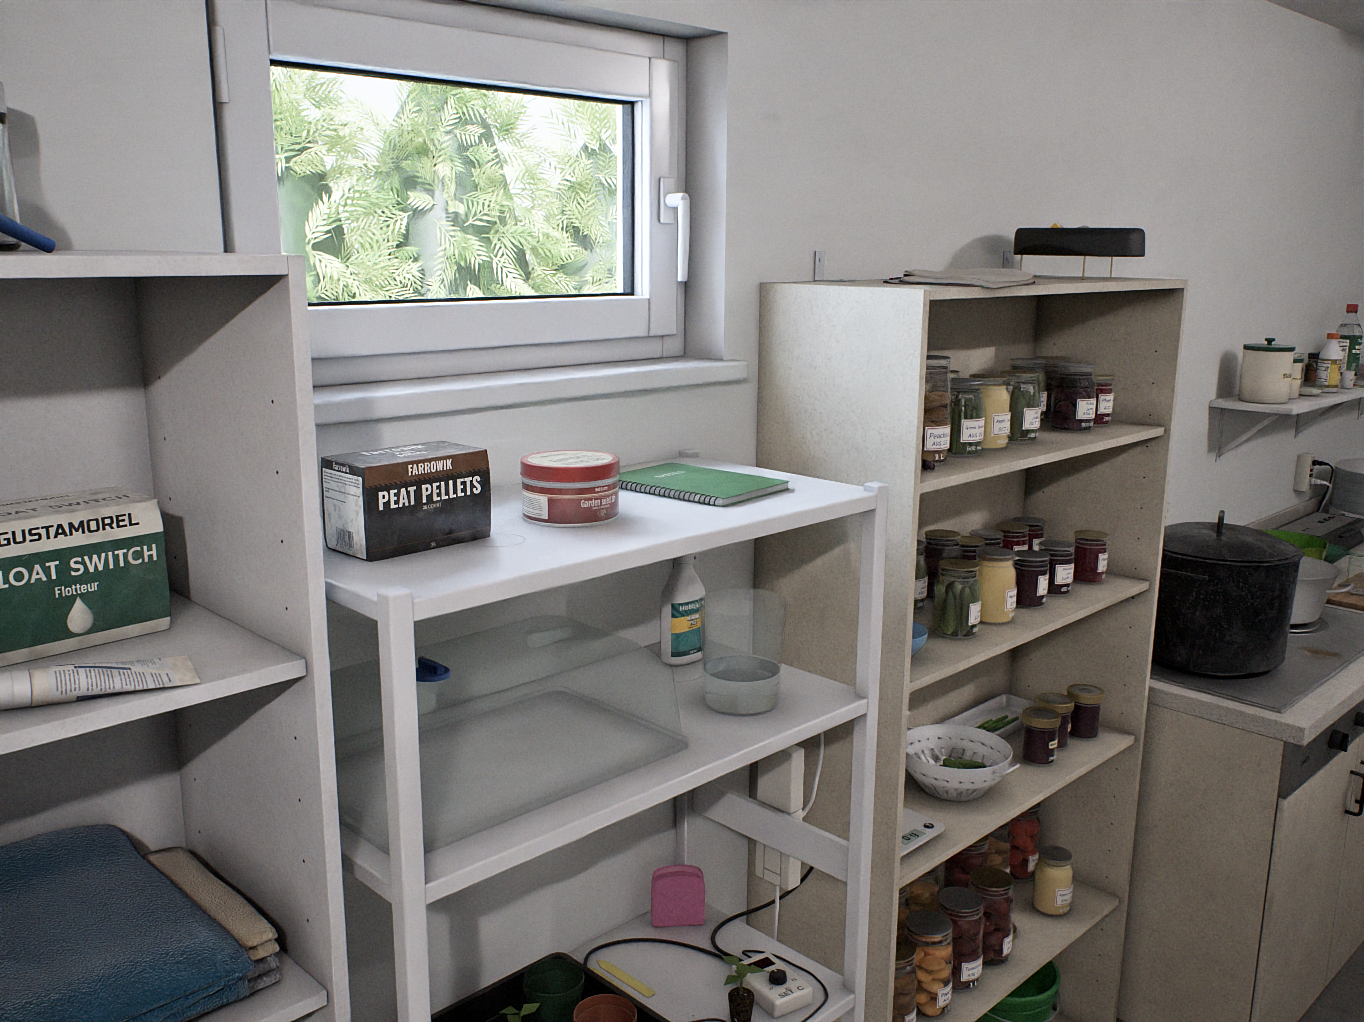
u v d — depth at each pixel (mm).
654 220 1839
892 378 1778
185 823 1380
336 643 1496
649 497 1553
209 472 1186
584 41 1719
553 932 1845
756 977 1748
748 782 2127
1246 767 2430
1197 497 3348
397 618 1093
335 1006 1164
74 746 1283
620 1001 1615
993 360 2465
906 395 1765
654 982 1781
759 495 1562
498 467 1628
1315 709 2428
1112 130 2672
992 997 2274
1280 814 2398
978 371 2431
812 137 1970
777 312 1916
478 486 1314
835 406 1861
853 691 1682
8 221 968
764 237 1927
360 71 1501
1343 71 3610
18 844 1234
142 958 1062
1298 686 2540
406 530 1254
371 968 1614
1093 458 2516
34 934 1105
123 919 1132
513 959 1795
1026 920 2534
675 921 1924
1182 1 2808
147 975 1047
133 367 1263
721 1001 1738
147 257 928
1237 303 3326
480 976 1754
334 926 1148
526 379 1621
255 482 1116
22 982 1030
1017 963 2383
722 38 1808
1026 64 2384
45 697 966
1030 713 2396
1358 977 3053
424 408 1496
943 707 2548
